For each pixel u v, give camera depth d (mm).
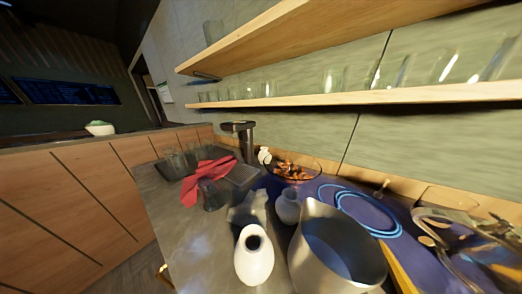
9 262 431
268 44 350
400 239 260
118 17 1484
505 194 277
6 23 1417
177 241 262
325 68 397
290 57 443
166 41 974
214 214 328
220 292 188
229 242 259
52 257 504
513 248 161
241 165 601
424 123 312
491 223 195
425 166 339
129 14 1239
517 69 222
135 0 1046
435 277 202
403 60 296
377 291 118
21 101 1568
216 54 411
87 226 565
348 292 127
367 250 161
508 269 162
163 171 551
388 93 190
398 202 360
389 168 390
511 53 220
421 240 245
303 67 436
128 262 713
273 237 268
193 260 229
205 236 271
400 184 387
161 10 858
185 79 1011
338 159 478
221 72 616
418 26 267
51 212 477
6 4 1092
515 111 236
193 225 297
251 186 443
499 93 137
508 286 162
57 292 538
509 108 182
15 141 1608
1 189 391
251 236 205
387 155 381
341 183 453
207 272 212
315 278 149
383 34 300
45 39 1623
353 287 118
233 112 778
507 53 222
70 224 523
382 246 238
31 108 1654
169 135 761
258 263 176
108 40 1993
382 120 358
